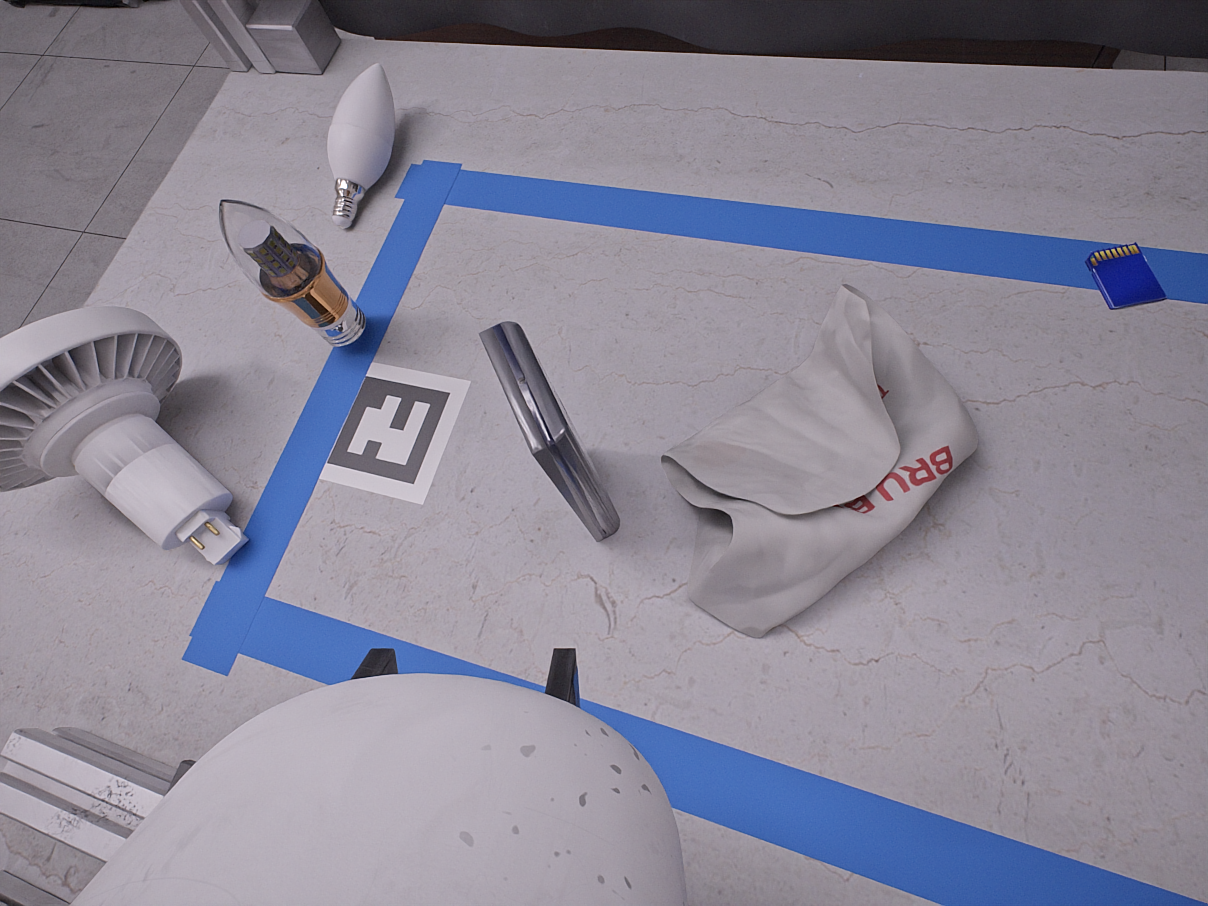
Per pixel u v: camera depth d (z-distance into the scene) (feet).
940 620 0.880
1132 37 1.156
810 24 1.258
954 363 1.012
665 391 1.080
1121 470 0.912
